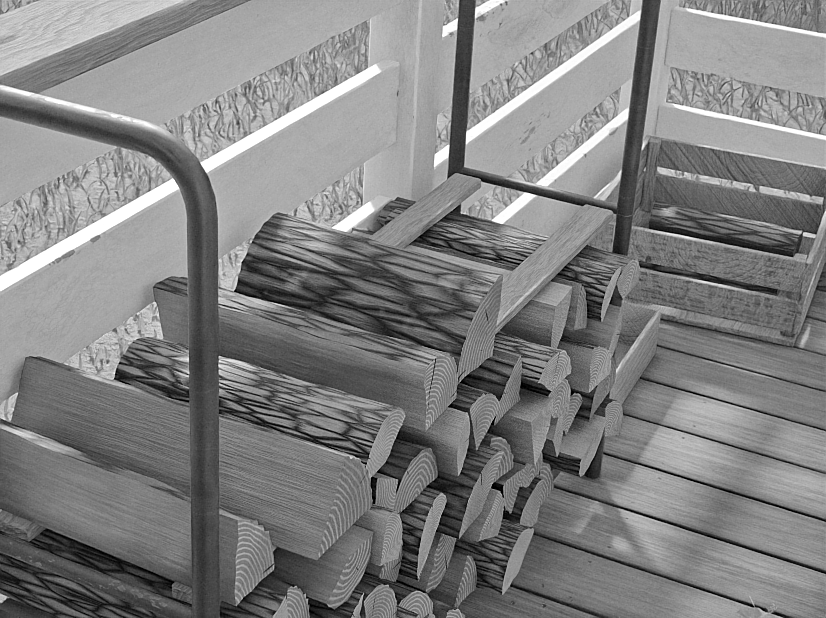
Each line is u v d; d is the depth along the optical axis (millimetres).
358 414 1801
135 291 1998
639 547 2576
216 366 1429
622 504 2683
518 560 2286
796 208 3641
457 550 2267
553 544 2571
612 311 2469
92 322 1929
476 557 2257
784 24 6895
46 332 1849
